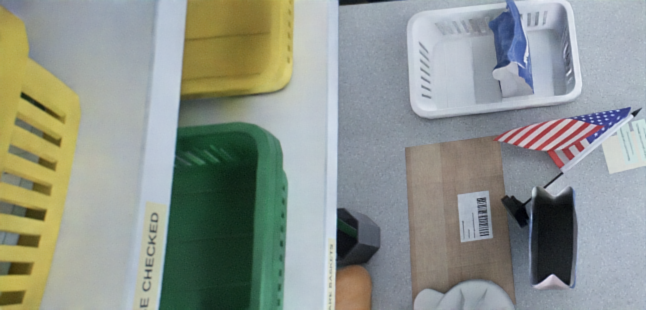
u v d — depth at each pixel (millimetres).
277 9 596
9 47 311
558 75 1050
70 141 362
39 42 388
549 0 1009
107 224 357
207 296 583
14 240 351
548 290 955
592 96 1040
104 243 354
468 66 1059
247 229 599
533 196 833
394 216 994
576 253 789
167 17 398
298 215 616
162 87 386
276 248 540
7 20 315
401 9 1094
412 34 999
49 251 347
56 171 351
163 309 581
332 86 662
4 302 345
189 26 674
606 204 989
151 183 369
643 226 978
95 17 392
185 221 603
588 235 976
